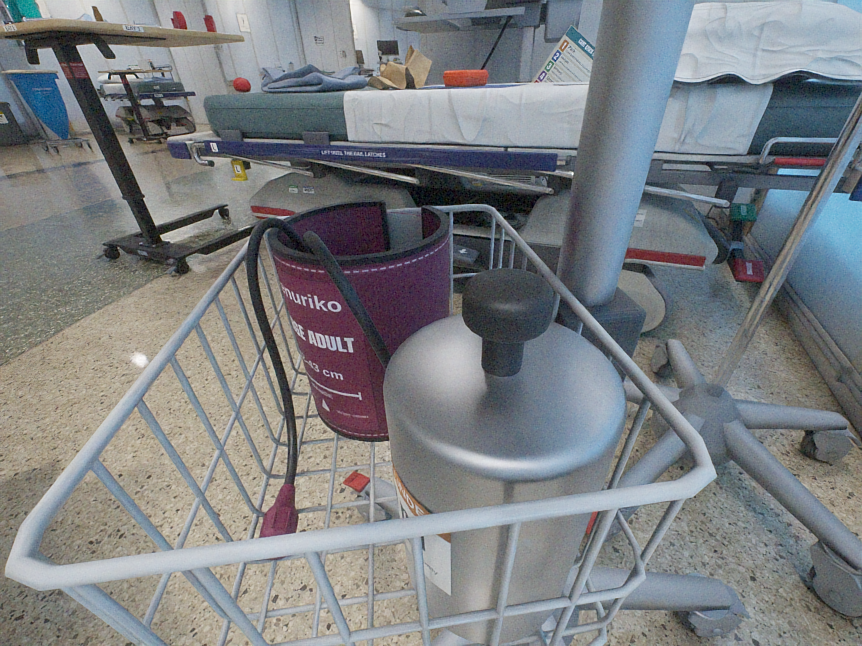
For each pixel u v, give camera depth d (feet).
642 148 0.605
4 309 4.672
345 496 2.448
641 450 2.682
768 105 2.527
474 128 3.301
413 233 1.079
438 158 3.346
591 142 0.627
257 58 27.930
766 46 2.485
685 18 0.521
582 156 0.653
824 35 2.388
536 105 3.029
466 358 0.501
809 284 3.757
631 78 0.554
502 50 6.717
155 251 5.486
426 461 0.407
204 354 3.779
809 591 1.936
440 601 0.594
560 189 3.517
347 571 2.075
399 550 2.159
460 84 4.013
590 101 0.611
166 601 1.978
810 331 3.484
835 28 2.366
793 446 2.675
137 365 3.660
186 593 2.006
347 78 4.629
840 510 2.283
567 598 0.493
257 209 4.887
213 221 7.436
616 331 0.765
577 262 0.733
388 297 0.769
